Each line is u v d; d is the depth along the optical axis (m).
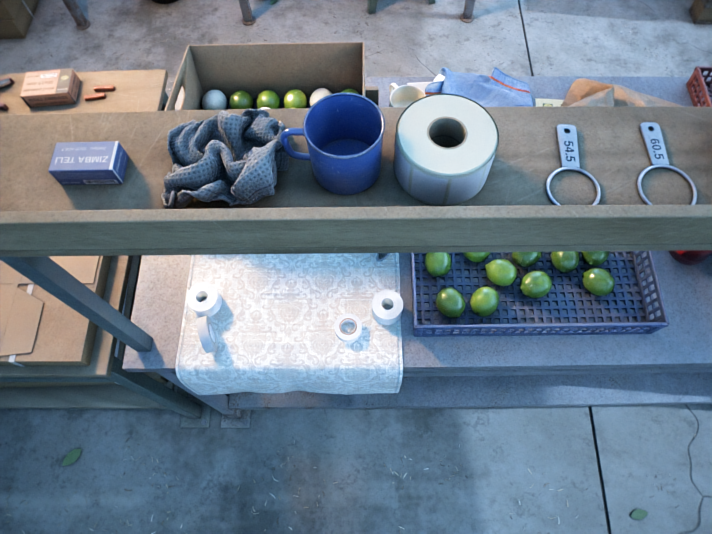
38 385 1.666
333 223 0.538
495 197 0.612
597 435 1.800
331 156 0.543
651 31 2.563
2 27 2.522
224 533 1.688
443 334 1.090
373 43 2.539
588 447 1.784
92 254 0.600
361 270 1.162
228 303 1.133
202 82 1.261
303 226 0.544
